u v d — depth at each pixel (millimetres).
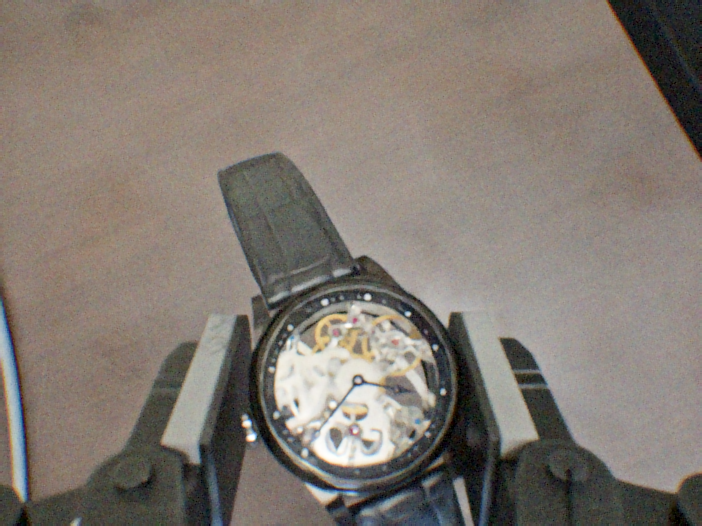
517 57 254
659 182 242
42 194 254
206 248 246
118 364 240
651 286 235
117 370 240
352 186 248
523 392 98
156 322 242
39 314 245
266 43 261
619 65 251
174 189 252
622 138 246
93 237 250
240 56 261
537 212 242
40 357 242
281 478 229
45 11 269
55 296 246
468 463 99
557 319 235
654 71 351
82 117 259
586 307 235
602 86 250
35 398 239
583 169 244
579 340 233
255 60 260
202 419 87
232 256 245
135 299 244
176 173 253
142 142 256
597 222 240
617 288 235
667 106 247
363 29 260
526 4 258
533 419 92
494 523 88
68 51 265
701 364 229
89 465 234
